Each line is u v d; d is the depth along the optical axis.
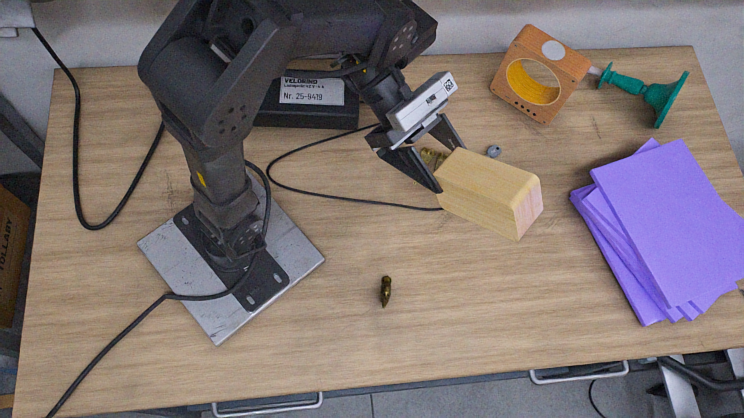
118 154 0.876
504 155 0.932
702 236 0.833
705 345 0.837
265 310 0.804
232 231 0.690
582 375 0.905
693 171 0.874
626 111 0.985
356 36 0.572
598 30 1.001
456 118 0.951
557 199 0.909
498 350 0.809
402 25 0.613
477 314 0.827
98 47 0.906
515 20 0.952
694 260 0.817
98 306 0.787
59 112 0.895
